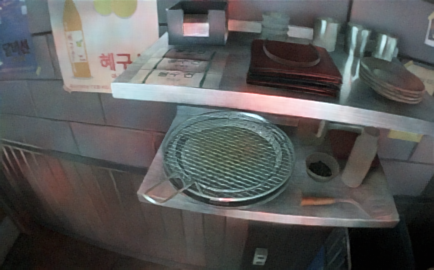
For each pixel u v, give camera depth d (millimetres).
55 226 1788
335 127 818
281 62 432
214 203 608
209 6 649
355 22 624
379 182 644
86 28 775
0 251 1487
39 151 1229
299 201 608
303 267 1442
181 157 712
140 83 432
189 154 722
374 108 394
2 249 1515
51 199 1518
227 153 690
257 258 1350
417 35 585
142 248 1621
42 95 989
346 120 409
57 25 778
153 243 1539
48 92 973
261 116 848
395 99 392
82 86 922
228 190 592
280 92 421
